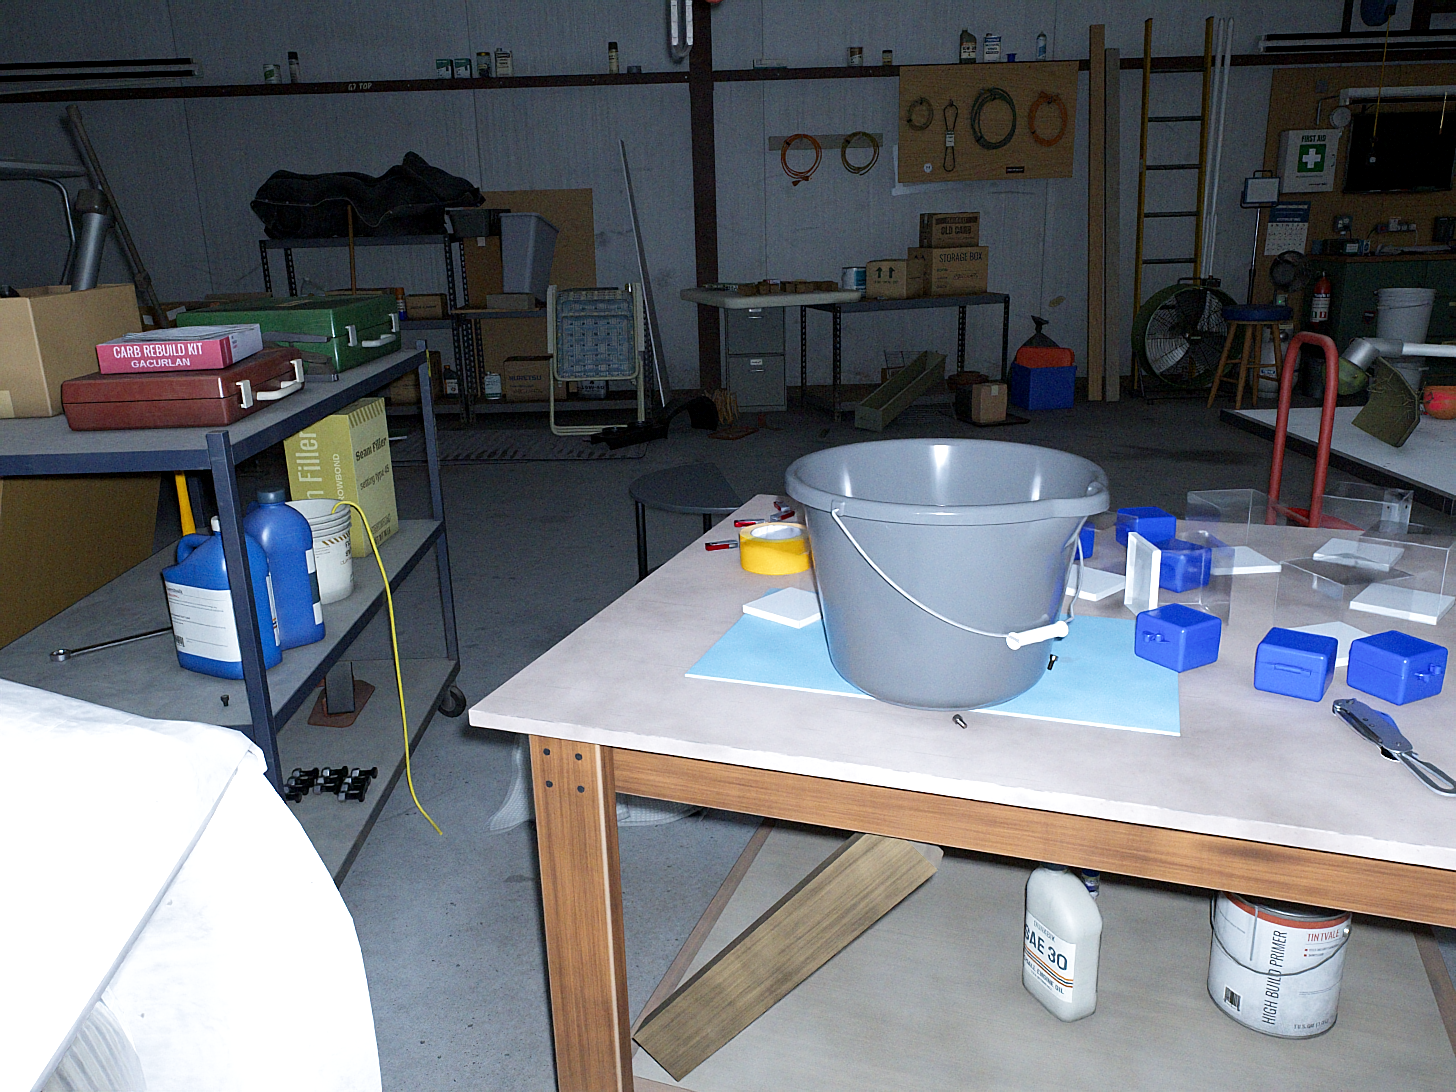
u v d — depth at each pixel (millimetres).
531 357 7820
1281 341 7528
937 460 1397
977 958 1718
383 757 2578
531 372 7617
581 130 7766
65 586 2648
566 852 1301
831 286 7122
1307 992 1512
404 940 2176
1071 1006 1564
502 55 7481
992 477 1375
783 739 1171
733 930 1802
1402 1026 1552
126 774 358
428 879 2374
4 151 7764
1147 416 7117
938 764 1109
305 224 7156
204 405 1863
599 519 5117
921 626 1159
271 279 8023
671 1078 1499
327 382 2358
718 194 7890
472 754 2919
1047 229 7985
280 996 492
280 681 1991
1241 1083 1461
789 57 7650
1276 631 1270
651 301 7744
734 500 3501
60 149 7762
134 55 7594
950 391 7531
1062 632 1194
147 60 7279
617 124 7757
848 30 7603
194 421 1872
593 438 6610
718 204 7909
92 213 2329
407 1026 1944
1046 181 7893
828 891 1285
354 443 2645
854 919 1283
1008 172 7660
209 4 7507
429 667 3085
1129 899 1850
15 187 7829
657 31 7587
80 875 323
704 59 7375
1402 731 1148
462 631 3787
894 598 1158
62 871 322
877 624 1184
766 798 1232
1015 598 1149
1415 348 2493
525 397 7667
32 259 7964
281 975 490
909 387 7057
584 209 7875
